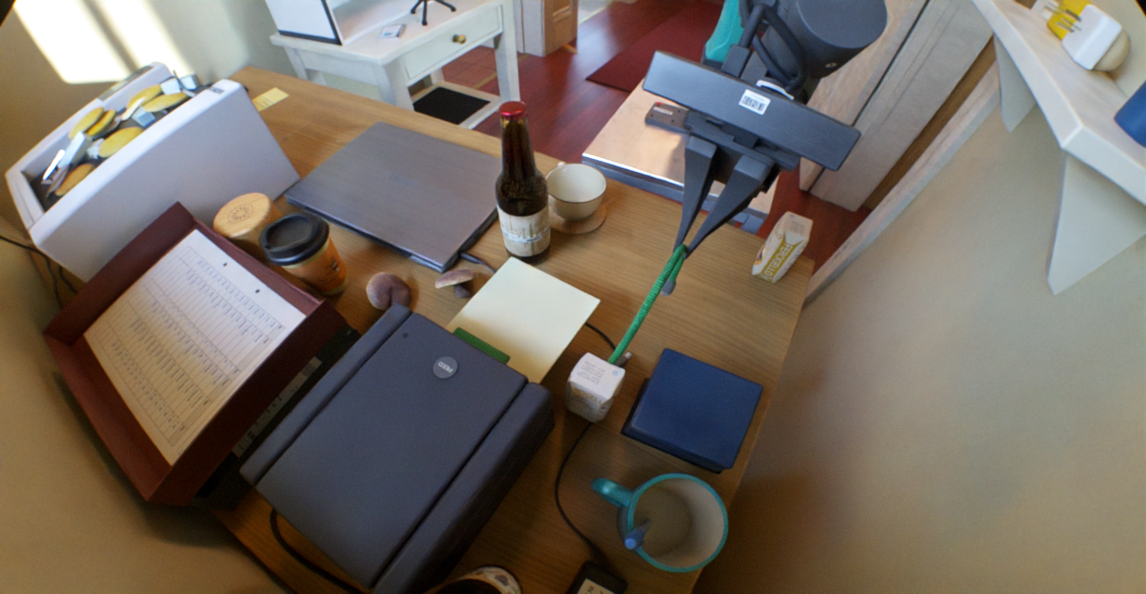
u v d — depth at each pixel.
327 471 0.277
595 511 0.389
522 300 0.429
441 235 0.542
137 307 0.410
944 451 0.327
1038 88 0.193
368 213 0.562
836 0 0.192
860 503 0.410
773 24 0.194
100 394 0.349
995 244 0.381
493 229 0.579
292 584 0.335
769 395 0.458
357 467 0.280
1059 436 0.212
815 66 0.228
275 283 0.436
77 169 0.404
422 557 0.251
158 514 0.313
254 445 0.363
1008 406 0.275
